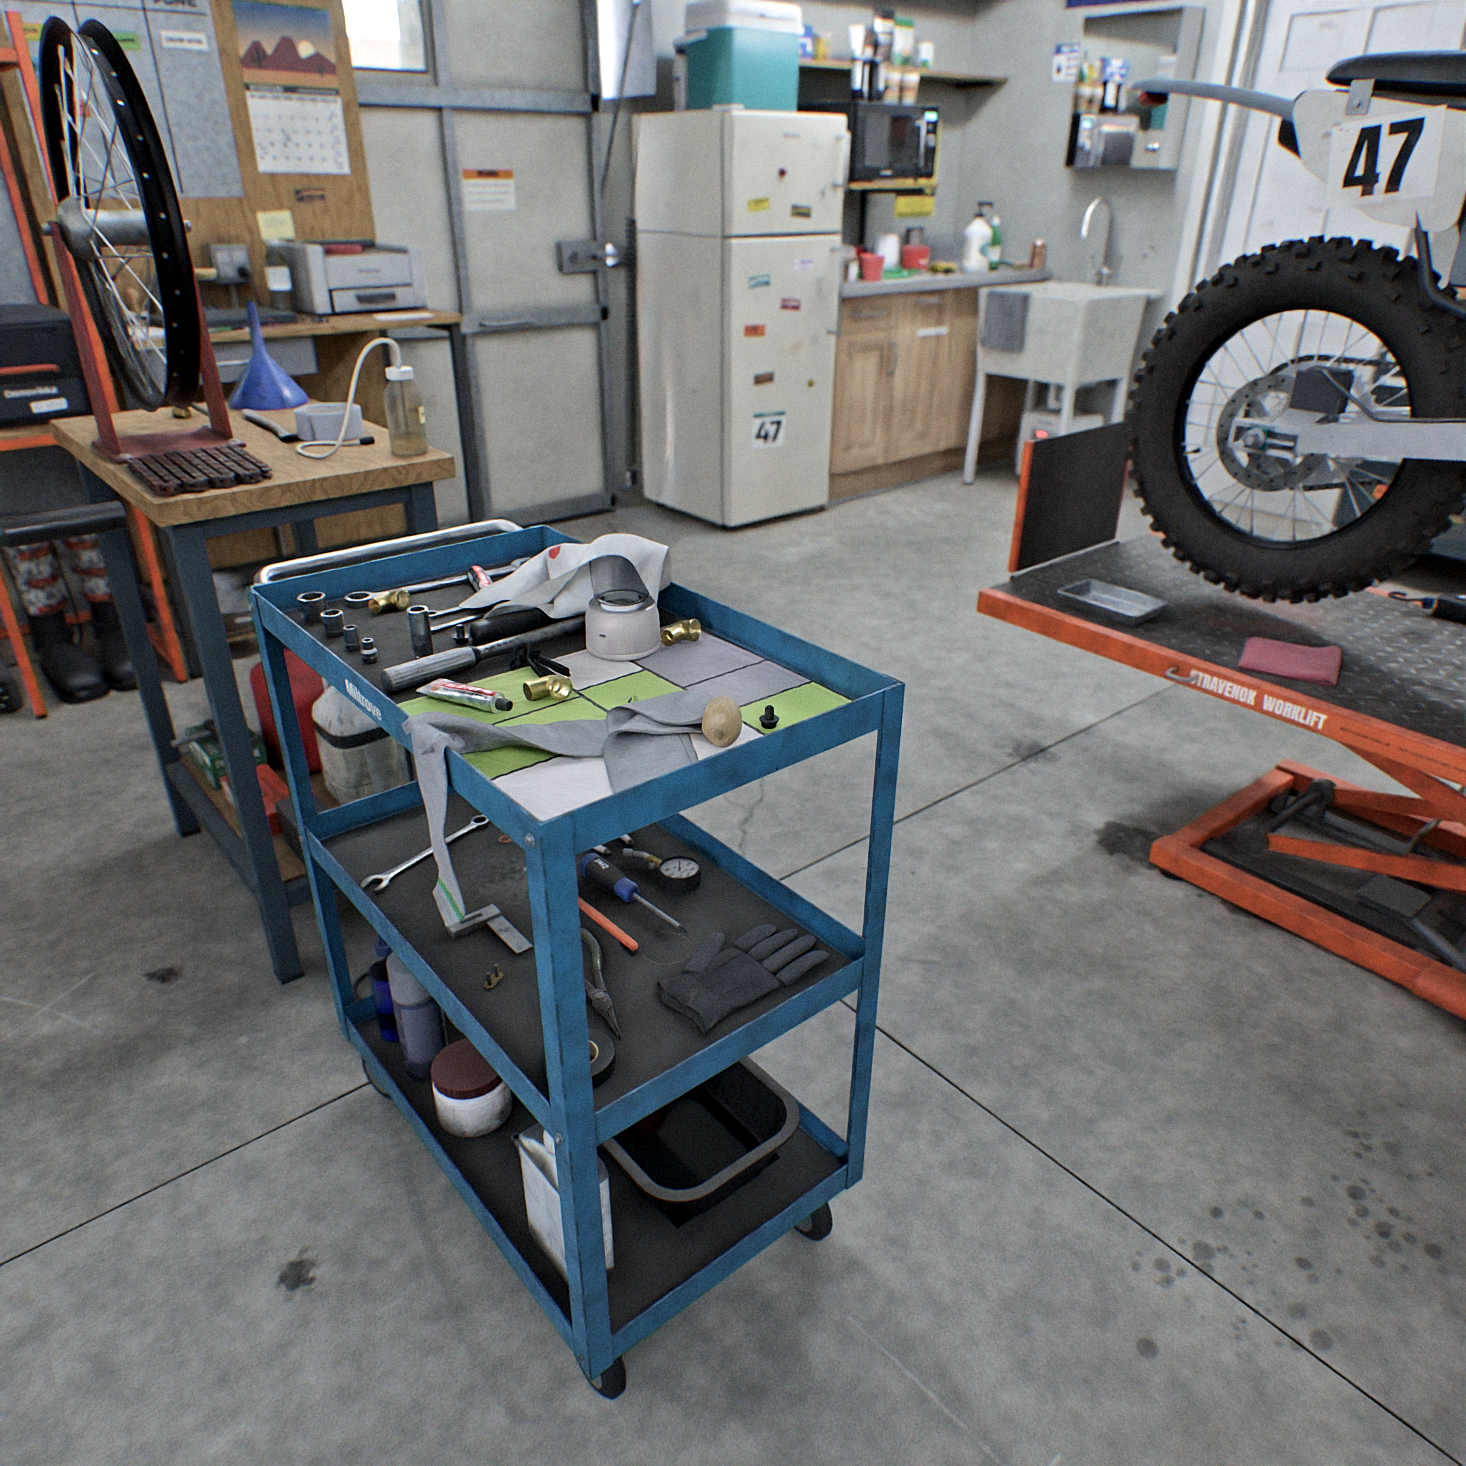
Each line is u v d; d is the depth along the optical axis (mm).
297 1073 1778
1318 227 4230
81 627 3257
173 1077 1768
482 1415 1292
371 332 3634
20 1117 1693
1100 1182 1594
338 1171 1605
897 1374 1338
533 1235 1346
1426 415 1883
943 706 3004
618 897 1421
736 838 2407
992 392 5160
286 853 2011
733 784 998
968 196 5294
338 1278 1450
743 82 3824
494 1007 1234
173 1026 1873
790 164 3912
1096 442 2498
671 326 4275
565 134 3955
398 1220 1531
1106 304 4440
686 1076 1115
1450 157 1709
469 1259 1477
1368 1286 1447
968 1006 1928
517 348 4137
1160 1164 1623
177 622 3175
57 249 1634
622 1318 1265
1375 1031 1877
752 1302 1423
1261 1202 1564
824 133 3957
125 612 2156
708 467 4355
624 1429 1279
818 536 4388
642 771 1012
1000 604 2346
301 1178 1593
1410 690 1935
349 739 2068
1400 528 1962
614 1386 1266
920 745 2800
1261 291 2030
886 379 4674
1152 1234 1521
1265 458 2201
